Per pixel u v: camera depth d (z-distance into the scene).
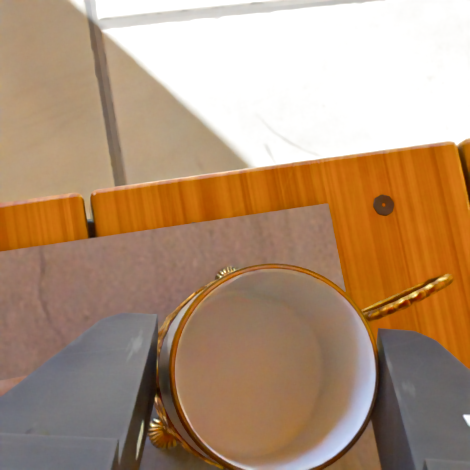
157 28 1.071
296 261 0.300
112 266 0.290
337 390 0.264
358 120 1.091
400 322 0.305
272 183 0.307
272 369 0.281
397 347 0.236
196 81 1.067
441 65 1.121
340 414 0.252
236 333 0.281
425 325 0.307
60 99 1.037
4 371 0.279
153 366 0.242
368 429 0.294
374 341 0.236
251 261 0.298
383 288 0.306
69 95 1.039
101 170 1.030
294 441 0.273
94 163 1.030
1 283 0.284
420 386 0.217
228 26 1.085
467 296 0.311
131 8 1.070
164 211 0.299
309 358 0.283
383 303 0.273
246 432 0.276
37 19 1.049
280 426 0.278
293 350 0.283
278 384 0.281
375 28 1.116
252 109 1.072
